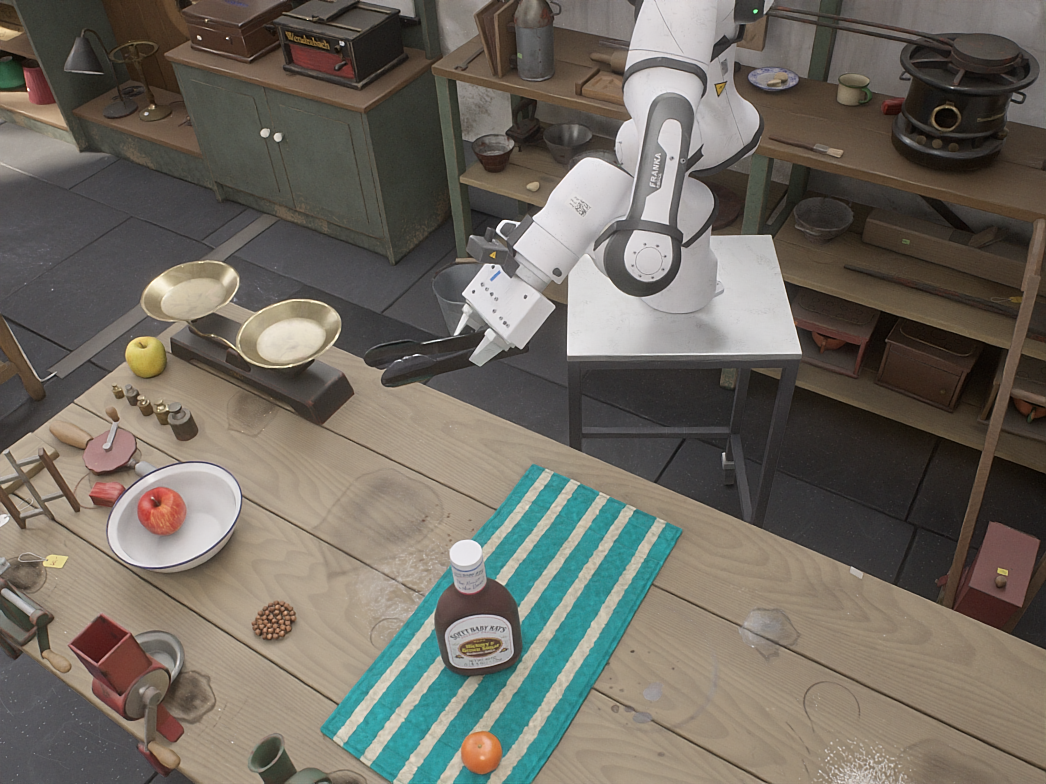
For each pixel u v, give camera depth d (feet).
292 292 10.331
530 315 3.982
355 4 9.487
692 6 3.750
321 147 9.913
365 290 10.278
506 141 9.032
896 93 7.564
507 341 4.027
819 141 6.902
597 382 8.994
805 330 8.673
